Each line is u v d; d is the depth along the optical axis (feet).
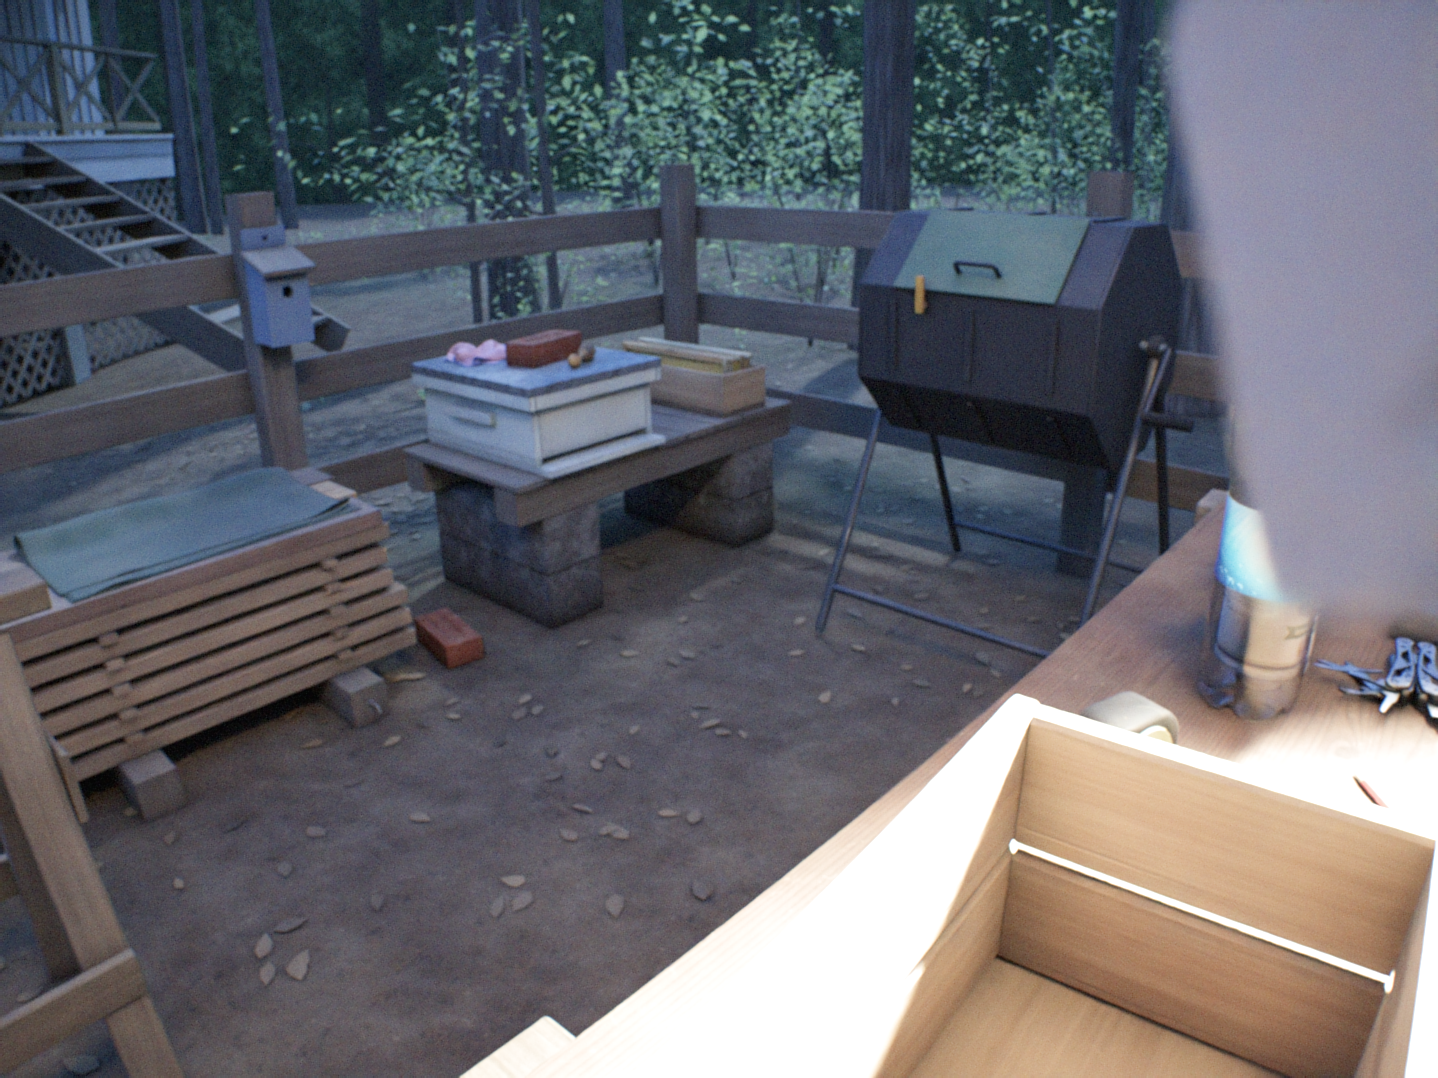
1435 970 0.986
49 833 3.825
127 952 3.979
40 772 3.816
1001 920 1.657
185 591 6.471
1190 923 1.441
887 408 8.338
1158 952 1.485
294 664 7.216
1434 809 2.153
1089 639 3.030
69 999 3.771
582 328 11.677
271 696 7.121
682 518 11.041
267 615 6.972
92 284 7.613
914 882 1.276
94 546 6.823
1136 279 6.980
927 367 7.620
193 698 6.660
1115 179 8.426
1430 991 0.960
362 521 7.400
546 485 8.491
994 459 10.389
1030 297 6.885
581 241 11.371
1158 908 1.472
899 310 7.647
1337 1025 1.328
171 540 6.926
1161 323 7.579
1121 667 2.860
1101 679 2.800
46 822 3.819
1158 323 7.525
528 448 8.492
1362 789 2.246
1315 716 2.560
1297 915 1.327
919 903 1.310
